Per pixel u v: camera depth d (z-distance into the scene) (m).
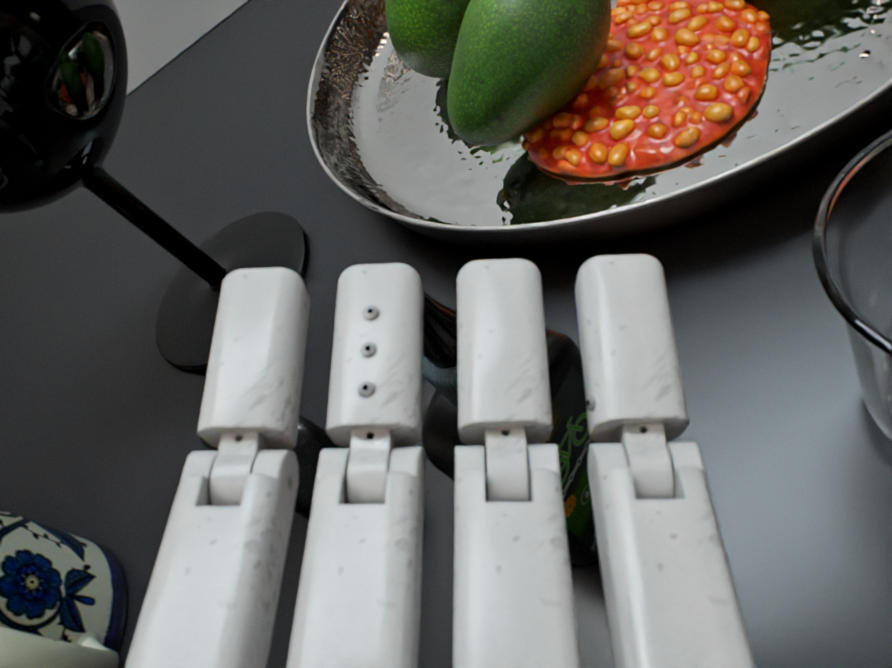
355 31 0.477
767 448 0.234
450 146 0.396
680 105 0.317
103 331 0.475
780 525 0.219
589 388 0.105
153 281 0.479
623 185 0.320
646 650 0.079
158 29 0.663
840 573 0.205
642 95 0.329
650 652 0.079
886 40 0.294
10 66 0.267
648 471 0.096
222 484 0.099
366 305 0.110
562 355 0.184
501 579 0.085
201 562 0.089
